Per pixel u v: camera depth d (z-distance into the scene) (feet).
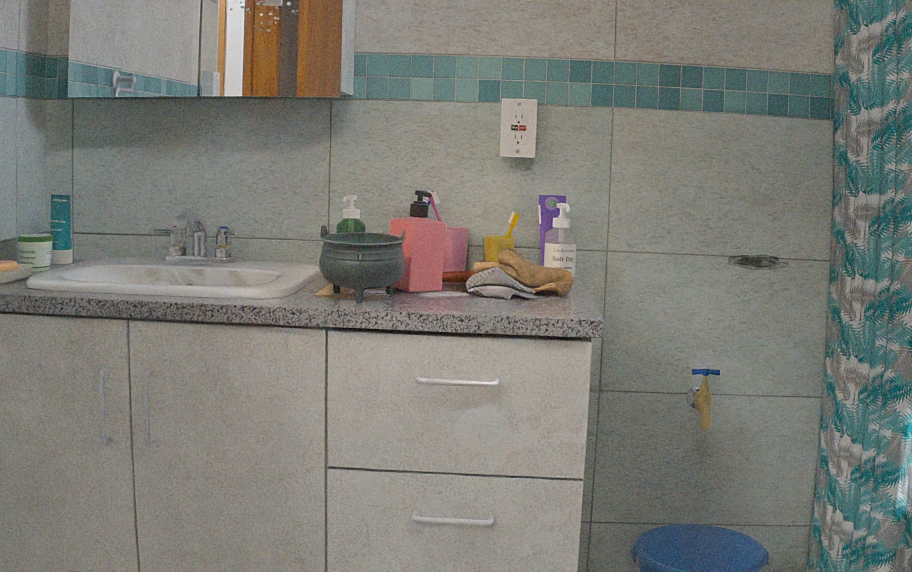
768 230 6.737
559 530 5.363
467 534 5.400
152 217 7.005
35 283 5.579
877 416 5.657
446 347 5.262
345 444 5.373
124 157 6.958
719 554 6.830
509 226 6.852
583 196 6.792
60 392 5.445
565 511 5.346
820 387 6.863
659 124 6.688
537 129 6.751
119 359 5.393
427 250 5.881
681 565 6.912
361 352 5.296
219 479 5.450
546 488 5.334
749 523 7.034
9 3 6.224
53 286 5.549
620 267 6.841
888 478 5.528
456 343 5.256
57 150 6.983
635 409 6.972
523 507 5.358
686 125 6.677
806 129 6.623
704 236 6.773
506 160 6.793
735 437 6.953
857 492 5.863
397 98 6.779
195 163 6.931
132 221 7.019
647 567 6.355
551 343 5.223
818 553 6.521
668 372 6.919
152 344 5.367
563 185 6.791
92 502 5.527
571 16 6.627
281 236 6.964
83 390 5.434
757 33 6.555
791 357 6.847
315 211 6.924
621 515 7.085
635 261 6.828
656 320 6.875
